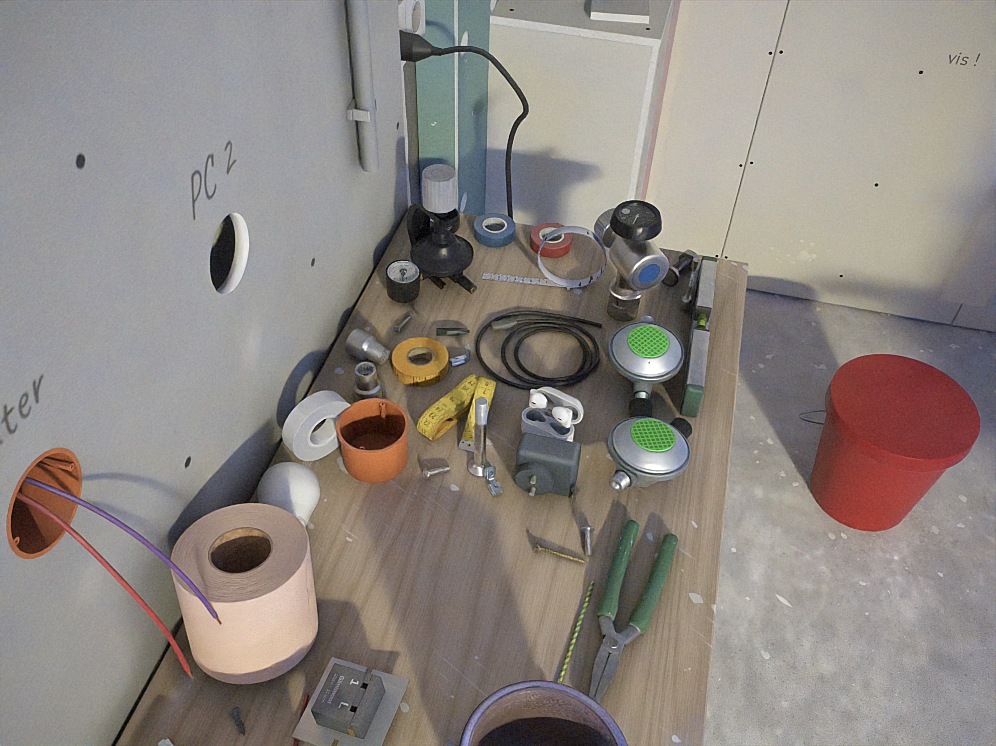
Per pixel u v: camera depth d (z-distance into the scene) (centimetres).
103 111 56.2
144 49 59.1
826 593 182.5
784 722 164.1
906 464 171.3
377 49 100.9
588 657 79.0
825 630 176.9
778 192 222.7
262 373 87.4
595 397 100.1
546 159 166.4
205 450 78.8
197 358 74.1
